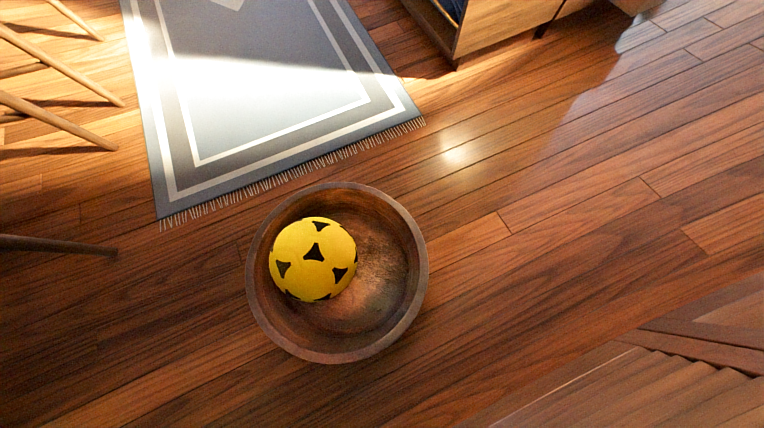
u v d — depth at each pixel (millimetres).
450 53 802
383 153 788
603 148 755
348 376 575
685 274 621
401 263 642
